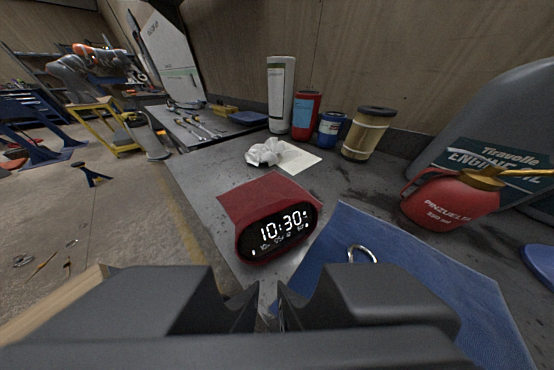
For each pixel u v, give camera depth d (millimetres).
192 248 1034
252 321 75
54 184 1606
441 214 219
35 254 976
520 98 198
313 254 208
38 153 1953
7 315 723
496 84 215
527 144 211
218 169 393
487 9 261
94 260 954
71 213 1272
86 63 1658
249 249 164
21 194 1465
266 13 572
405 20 339
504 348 135
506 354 132
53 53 3094
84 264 932
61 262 939
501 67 282
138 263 945
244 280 181
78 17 3218
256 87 842
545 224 261
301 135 544
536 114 194
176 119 741
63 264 929
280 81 478
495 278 186
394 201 303
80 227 1157
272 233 176
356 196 314
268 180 353
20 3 2693
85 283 187
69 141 2393
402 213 276
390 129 455
